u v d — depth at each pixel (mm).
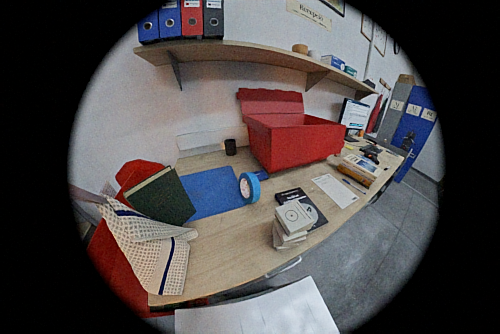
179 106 589
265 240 321
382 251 827
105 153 491
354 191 479
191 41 292
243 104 691
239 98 675
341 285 678
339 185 518
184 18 216
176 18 206
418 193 1429
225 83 623
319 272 806
